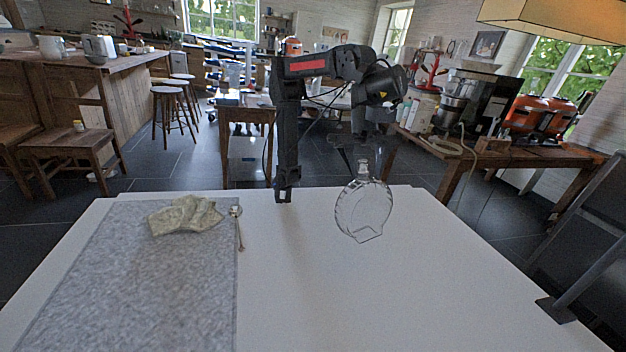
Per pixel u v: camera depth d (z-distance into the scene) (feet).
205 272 1.840
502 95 6.171
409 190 3.425
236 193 2.822
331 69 1.757
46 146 5.457
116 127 8.595
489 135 5.668
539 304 1.985
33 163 5.580
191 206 2.228
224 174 7.150
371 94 1.588
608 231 3.483
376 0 19.857
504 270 2.300
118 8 15.547
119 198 2.460
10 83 6.009
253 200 2.732
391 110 1.358
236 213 2.463
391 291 1.929
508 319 1.850
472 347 1.630
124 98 9.232
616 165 3.415
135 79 10.240
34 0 14.769
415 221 2.796
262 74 18.662
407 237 2.530
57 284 1.614
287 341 1.510
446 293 1.982
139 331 1.438
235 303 1.662
